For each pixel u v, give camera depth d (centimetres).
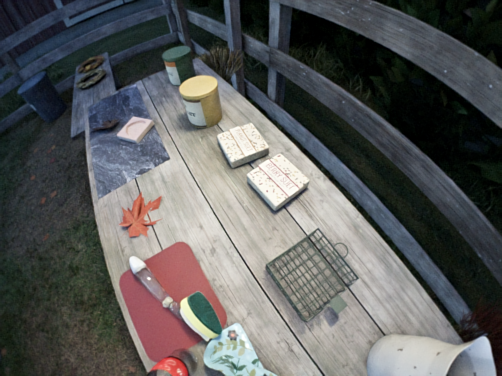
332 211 51.2
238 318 39.2
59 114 197.9
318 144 134.1
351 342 35.8
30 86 151.4
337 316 38.7
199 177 57.0
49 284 102.9
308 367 33.8
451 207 70.0
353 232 48.2
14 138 187.4
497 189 124.8
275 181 51.8
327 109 183.1
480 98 44.1
